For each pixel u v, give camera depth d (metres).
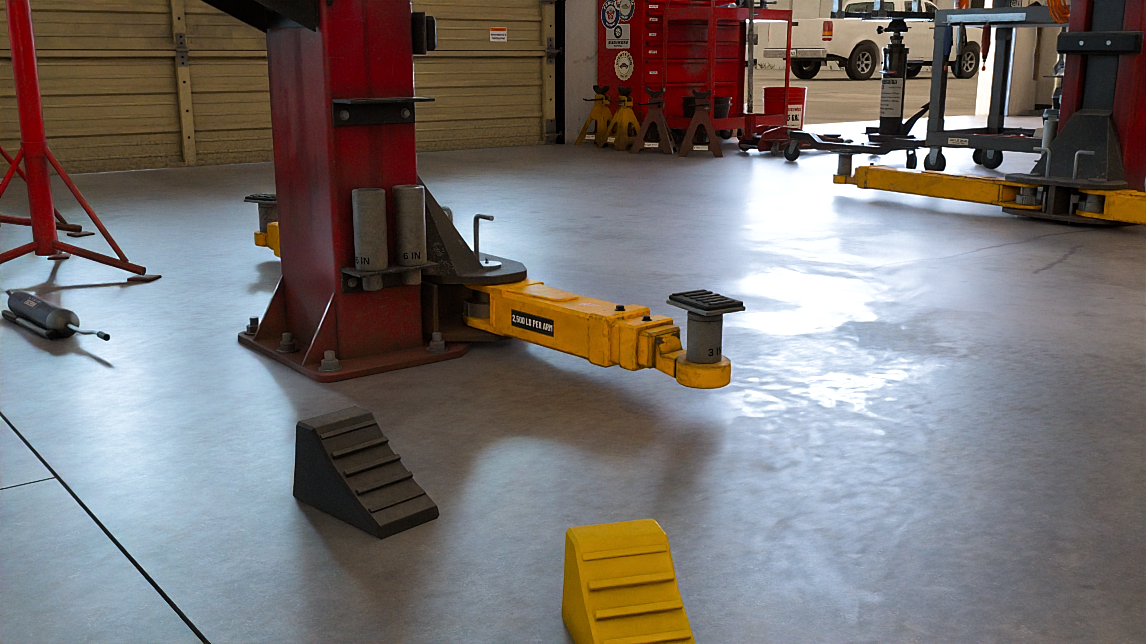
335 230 2.114
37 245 3.028
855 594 1.270
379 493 1.455
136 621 1.208
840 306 2.711
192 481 1.602
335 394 2.010
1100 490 1.572
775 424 1.850
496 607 1.239
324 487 1.478
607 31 7.437
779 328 2.494
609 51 7.452
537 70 7.317
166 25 5.797
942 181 4.394
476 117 7.073
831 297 2.811
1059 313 2.640
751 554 1.371
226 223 4.016
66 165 5.624
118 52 5.629
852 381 2.093
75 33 5.533
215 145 6.079
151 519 1.472
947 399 1.985
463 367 2.183
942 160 5.538
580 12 7.460
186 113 5.898
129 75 5.729
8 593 1.270
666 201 4.620
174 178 5.444
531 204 4.525
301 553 1.372
